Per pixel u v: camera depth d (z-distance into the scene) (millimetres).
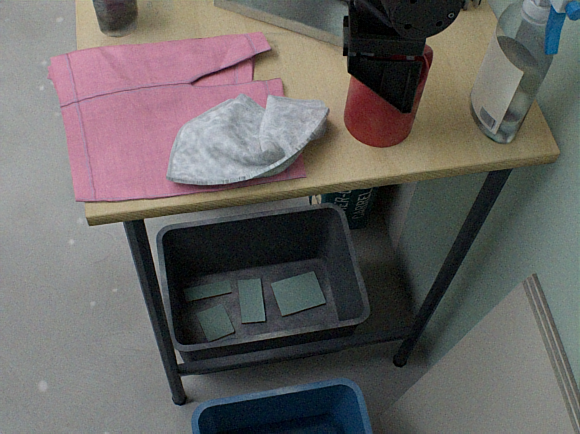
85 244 1628
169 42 881
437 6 590
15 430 1404
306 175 812
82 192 783
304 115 831
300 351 1337
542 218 939
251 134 826
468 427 1116
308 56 903
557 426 895
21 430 1405
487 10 967
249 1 923
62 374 1471
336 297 1563
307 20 910
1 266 1588
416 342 1412
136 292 1575
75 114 825
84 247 1624
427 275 1443
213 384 1480
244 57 877
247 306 1558
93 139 818
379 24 692
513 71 749
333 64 899
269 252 1574
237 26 924
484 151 842
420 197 1421
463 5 953
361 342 1353
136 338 1521
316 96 871
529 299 955
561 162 870
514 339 987
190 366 1311
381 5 673
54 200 1683
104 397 1452
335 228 1510
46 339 1508
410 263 1545
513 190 1014
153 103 839
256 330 1539
